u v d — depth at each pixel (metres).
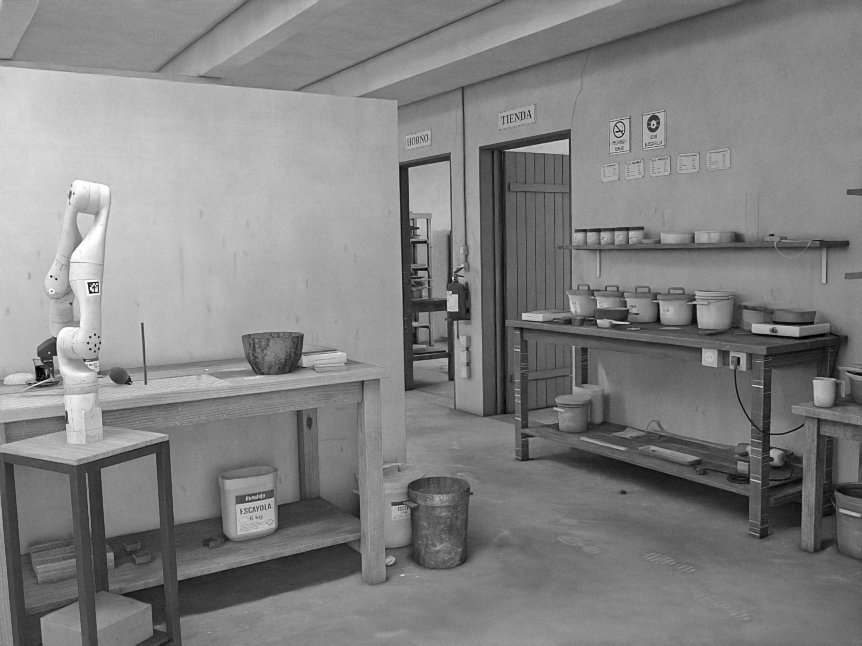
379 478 3.148
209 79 4.664
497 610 2.922
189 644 2.707
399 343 3.933
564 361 6.620
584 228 5.199
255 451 3.573
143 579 2.771
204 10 4.073
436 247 11.270
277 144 3.529
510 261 6.248
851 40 3.647
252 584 3.194
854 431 3.215
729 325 4.164
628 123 4.815
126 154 3.193
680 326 4.326
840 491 3.472
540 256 6.406
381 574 3.184
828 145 3.779
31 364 3.061
